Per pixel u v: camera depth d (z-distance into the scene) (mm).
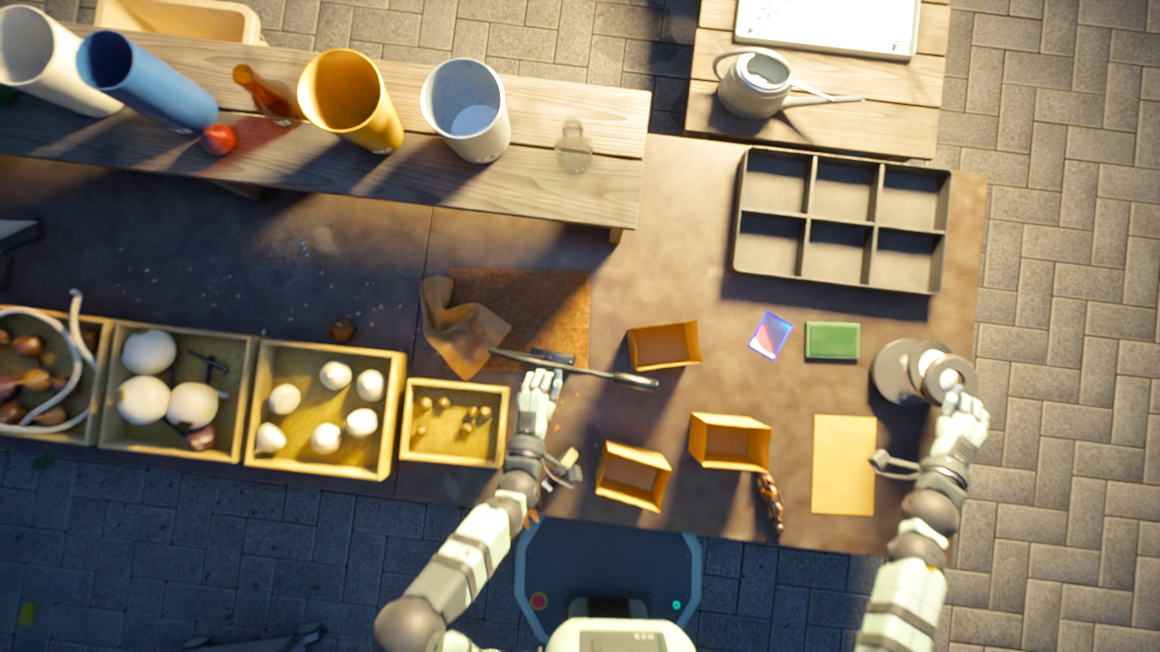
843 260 1311
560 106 1086
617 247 1317
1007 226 2083
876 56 1567
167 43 1092
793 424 1301
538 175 1081
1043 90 2103
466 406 1273
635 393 1304
